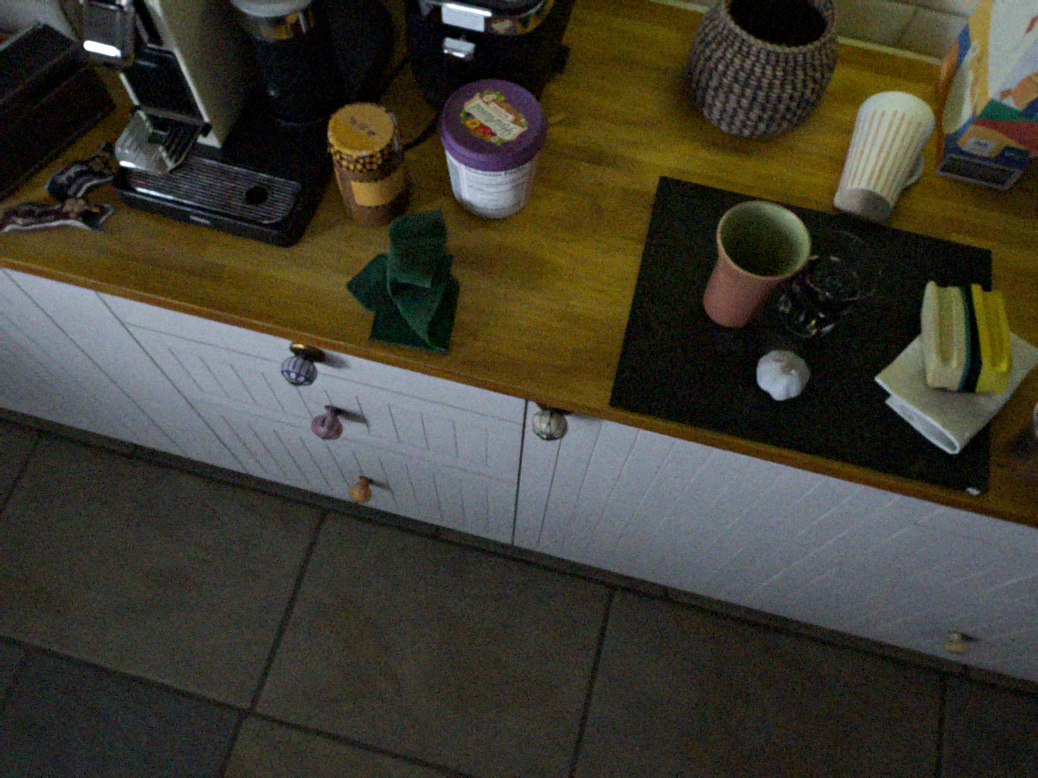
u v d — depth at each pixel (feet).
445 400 3.230
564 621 5.395
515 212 3.071
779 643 5.380
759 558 4.034
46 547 5.478
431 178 3.132
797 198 3.151
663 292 2.892
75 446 5.774
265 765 4.984
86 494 5.636
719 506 3.516
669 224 3.011
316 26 2.727
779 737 5.144
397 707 5.146
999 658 4.571
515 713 5.155
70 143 3.123
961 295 2.667
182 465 5.746
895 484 2.700
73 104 3.041
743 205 2.559
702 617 5.433
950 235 3.105
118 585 5.393
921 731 5.182
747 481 3.184
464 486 4.221
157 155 2.821
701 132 3.268
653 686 5.247
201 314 2.919
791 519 3.434
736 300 2.661
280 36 2.675
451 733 5.095
